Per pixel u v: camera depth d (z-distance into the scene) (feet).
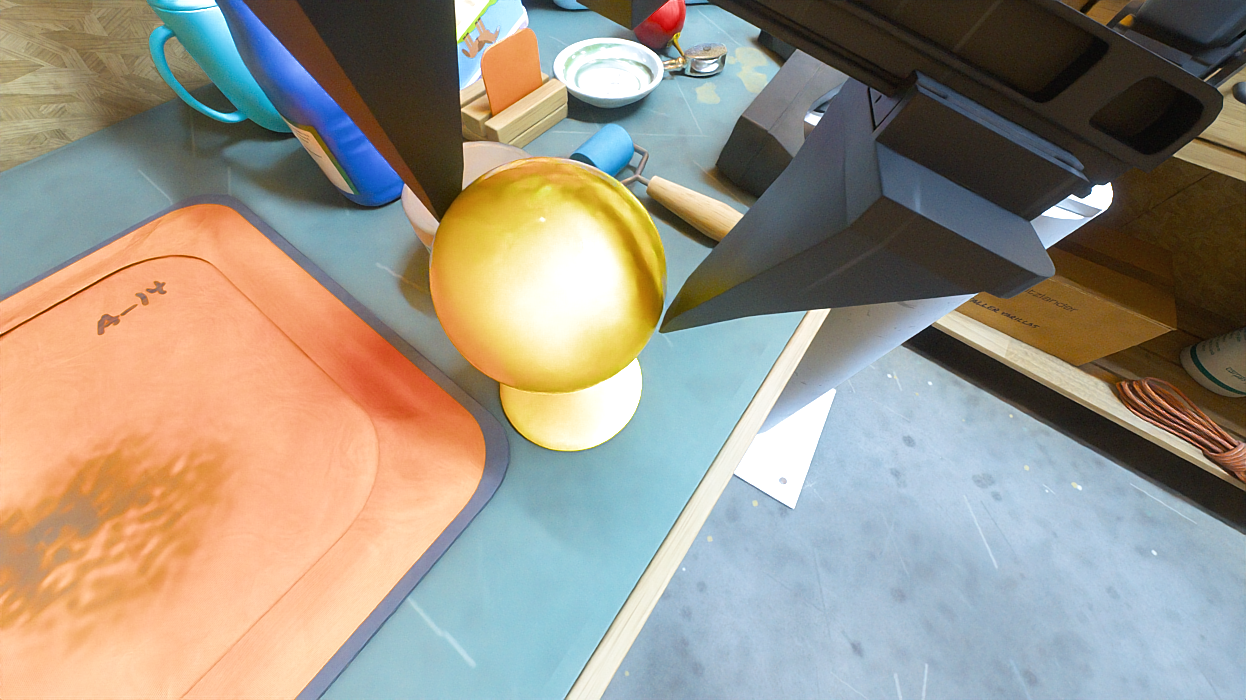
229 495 0.595
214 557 0.555
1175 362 3.368
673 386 0.723
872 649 2.798
